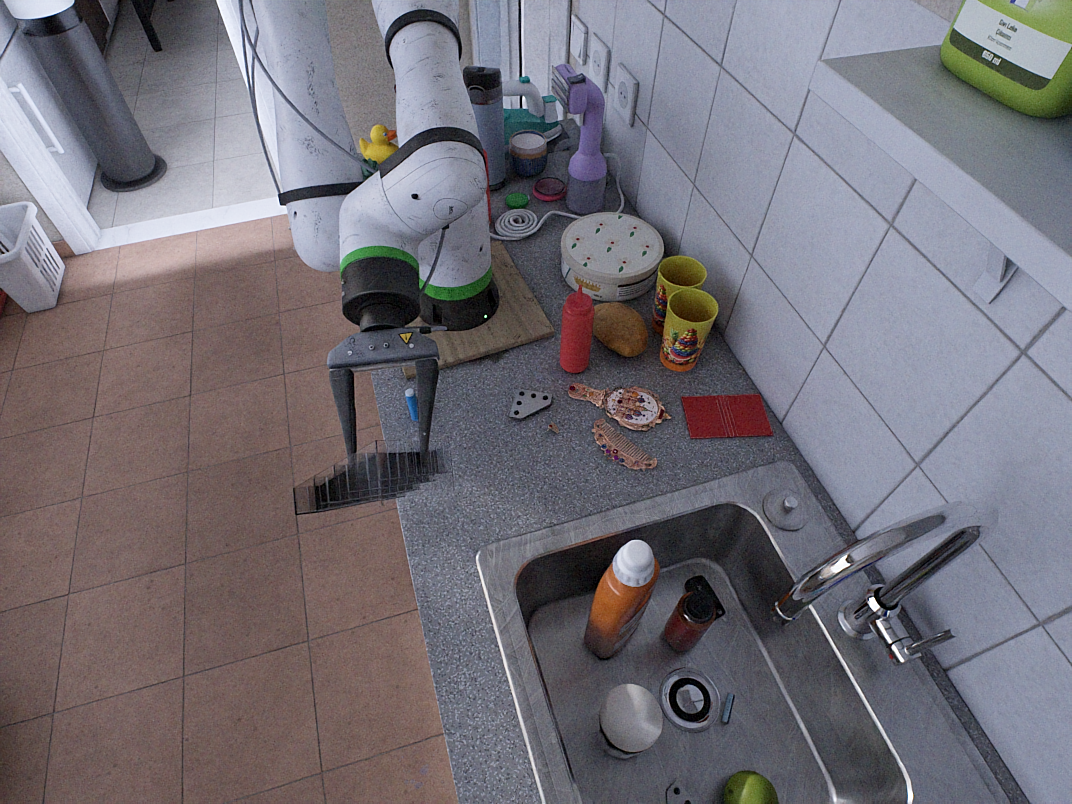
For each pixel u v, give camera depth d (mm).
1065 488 555
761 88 835
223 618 1696
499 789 686
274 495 1930
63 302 2464
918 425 712
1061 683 603
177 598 1730
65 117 2759
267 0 840
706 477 930
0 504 1908
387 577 1769
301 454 2022
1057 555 578
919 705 733
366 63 2417
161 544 1829
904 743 708
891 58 437
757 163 885
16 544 1826
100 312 2427
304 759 1488
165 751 1495
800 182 807
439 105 740
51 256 2555
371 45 2372
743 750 858
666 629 931
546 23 2284
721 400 1014
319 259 939
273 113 2445
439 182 726
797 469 938
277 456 2017
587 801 822
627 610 765
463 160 727
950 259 617
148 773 1466
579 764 849
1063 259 306
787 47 766
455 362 1058
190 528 1861
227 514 1890
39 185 2376
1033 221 321
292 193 904
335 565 1791
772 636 913
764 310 960
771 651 924
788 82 781
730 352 1082
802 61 747
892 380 735
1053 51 356
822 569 521
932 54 442
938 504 710
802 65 749
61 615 1698
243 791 1446
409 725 1536
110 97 2663
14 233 2444
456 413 1003
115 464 1998
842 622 788
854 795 780
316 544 1831
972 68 402
